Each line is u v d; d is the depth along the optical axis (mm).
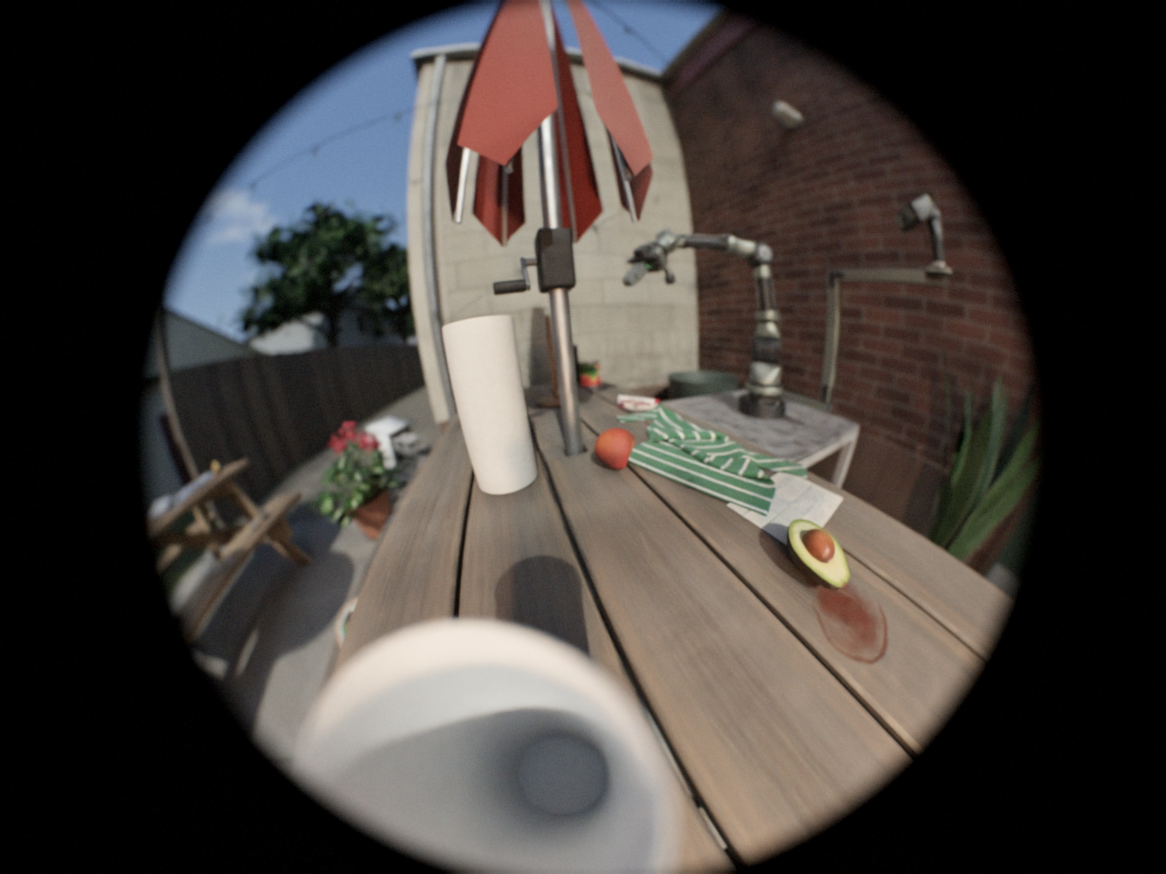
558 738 104
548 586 243
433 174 986
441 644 59
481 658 65
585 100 980
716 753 81
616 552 283
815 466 1225
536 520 347
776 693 108
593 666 161
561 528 329
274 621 526
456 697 64
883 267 566
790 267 1063
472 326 309
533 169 1191
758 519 295
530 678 69
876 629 112
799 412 748
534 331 1659
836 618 143
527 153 1120
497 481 402
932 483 534
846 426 599
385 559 266
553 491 472
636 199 394
